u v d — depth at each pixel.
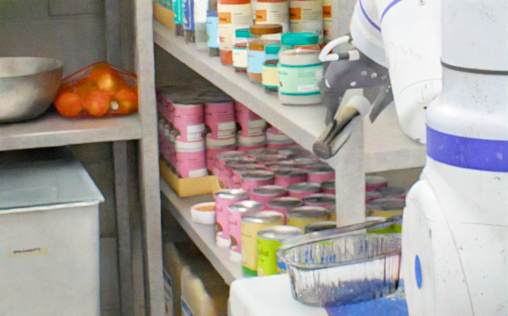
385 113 2.438
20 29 3.805
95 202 3.141
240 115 3.575
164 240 3.858
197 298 3.408
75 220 3.137
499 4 1.174
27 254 3.117
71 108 3.499
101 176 3.922
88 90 3.562
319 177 3.275
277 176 3.262
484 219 1.193
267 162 3.390
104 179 3.926
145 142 3.413
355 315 1.844
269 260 2.746
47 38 3.829
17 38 3.806
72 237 3.141
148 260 3.454
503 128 1.176
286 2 2.973
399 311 1.855
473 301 1.184
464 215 1.200
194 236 3.248
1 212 3.078
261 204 3.021
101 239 3.945
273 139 3.604
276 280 2.003
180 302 3.666
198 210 3.320
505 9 1.174
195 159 3.540
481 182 1.189
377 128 2.316
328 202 3.020
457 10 1.200
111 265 3.963
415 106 1.480
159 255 3.460
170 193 3.574
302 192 3.123
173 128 3.605
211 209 3.327
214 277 3.535
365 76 1.735
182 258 3.700
